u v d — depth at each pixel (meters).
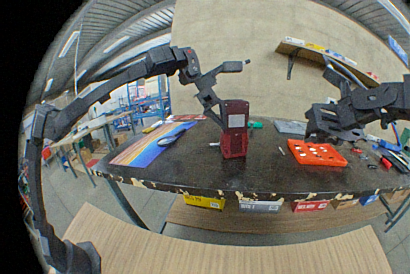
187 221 0.807
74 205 0.637
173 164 0.332
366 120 0.128
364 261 0.183
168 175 0.290
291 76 0.762
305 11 0.428
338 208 0.912
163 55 0.148
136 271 0.157
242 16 0.511
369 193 0.277
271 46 0.647
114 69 3.964
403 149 0.755
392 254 0.490
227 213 0.905
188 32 0.565
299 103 0.869
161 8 1.069
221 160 0.364
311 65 0.695
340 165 0.370
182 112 0.926
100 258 0.127
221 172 0.317
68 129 0.070
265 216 0.898
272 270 0.217
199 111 0.926
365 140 0.752
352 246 0.234
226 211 0.920
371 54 0.491
